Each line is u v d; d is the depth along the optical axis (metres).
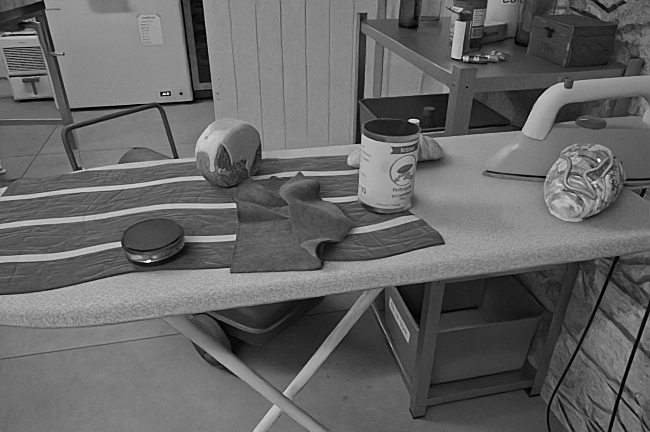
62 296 0.526
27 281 0.546
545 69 1.024
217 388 1.537
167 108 3.894
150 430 1.409
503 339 1.411
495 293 1.640
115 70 3.734
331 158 0.833
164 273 0.561
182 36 3.718
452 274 0.590
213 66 2.493
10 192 0.728
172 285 0.542
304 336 1.731
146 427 1.418
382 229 0.640
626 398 1.174
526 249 0.604
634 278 1.113
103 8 3.522
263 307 1.520
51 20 3.491
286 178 0.768
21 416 1.450
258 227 0.637
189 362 1.629
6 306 0.515
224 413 1.458
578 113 1.229
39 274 0.557
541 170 0.753
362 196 0.677
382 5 2.539
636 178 0.750
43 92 3.998
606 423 1.249
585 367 1.303
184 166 0.806
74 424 1.427
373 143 0.631
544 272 1.431
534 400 1.497
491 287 1.661
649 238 0.633
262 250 0.593
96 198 0.713
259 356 1.651
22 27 2.353
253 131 0.739
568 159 0.659
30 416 1.450
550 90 0.720
